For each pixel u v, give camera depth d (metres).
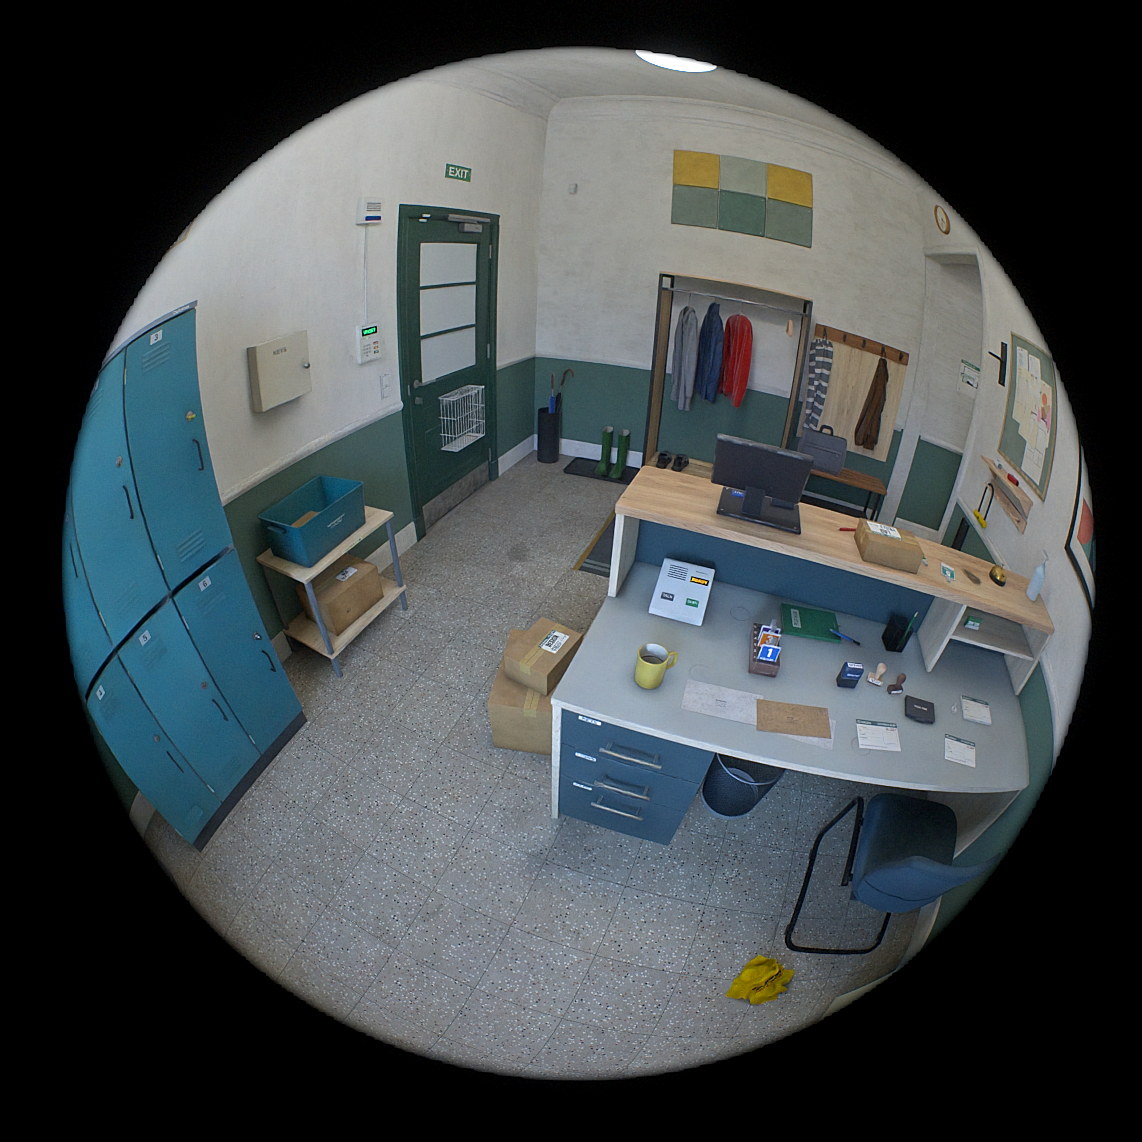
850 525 1.377
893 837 1.037
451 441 3.277
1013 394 1.336
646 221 3.108
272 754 1.649
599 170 2.941
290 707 1.716
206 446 1.108
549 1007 0.968
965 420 2.872
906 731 1.080
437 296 2.616
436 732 1.923
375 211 1.753
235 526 1.717
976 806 1.088
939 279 2.324
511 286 3.343
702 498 1.447
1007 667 1.243
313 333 1.818
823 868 1.381
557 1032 0.869
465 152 2.144
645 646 1.251
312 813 1.490
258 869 1.193
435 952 1.111
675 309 3.459
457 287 2.766
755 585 1.614
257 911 1.016
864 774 0.981
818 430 3.515
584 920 1.279
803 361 2.884
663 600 1.499
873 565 1.187
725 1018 0.873
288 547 1.804
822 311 3.006
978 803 1.083
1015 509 1.382
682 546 1.644
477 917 1.257
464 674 2.217
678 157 2.645
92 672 0.683
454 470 3.427
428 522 3.258
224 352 1.374
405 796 1.641
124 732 0.820
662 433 4.083
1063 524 0.932
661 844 1.542
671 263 3.252
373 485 2.604
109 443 0.694
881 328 2.859
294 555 1.820
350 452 2.345
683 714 1.174
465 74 1.454
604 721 1.202
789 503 1.399
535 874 1.426
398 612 2.551
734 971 1.062
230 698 1.377
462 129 1.973
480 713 2.032
